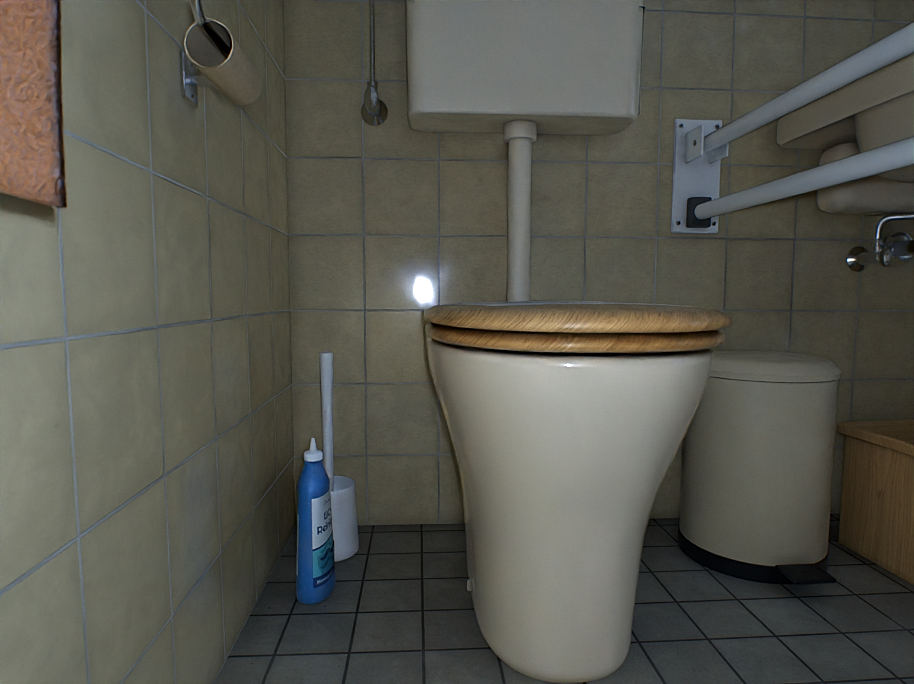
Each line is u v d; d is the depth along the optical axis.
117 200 0.490
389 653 0.776
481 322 0.581
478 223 1.167
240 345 0.832
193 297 0.657
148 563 0.543
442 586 0.956
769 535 0.959
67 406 0.419
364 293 1.165
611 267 1.191
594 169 1.171
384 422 1.192
